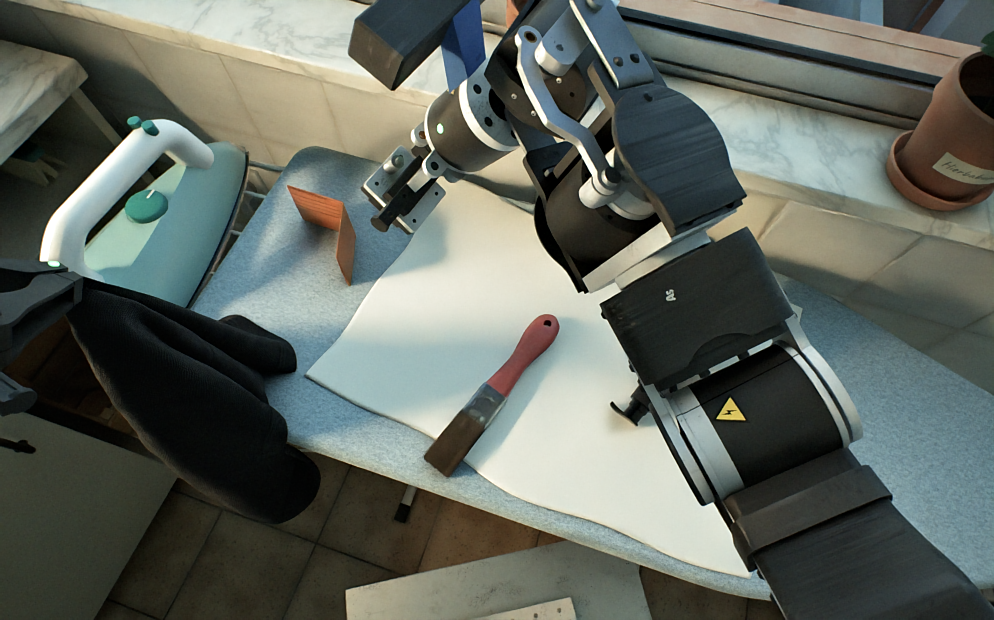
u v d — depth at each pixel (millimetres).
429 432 522
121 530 1112
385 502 1308
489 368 555
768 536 236
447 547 1265
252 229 629
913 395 554
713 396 258
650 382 256
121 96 861
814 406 239
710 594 1232
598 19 253
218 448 494
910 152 513
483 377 551
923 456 525
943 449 528
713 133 259
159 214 563
